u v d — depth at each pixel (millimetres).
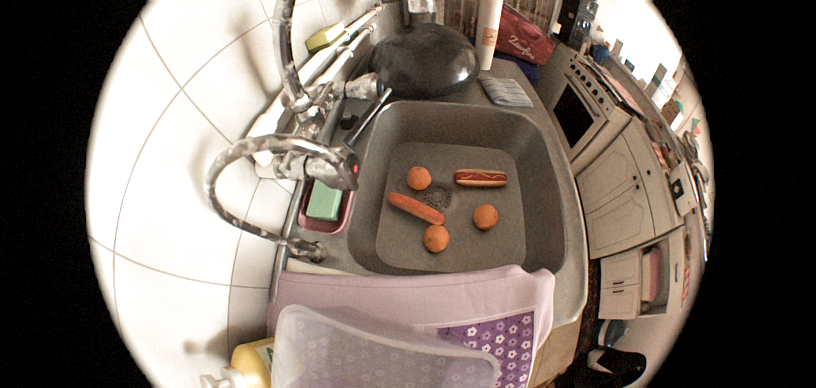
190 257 95
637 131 387
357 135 352
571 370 451
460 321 189
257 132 160
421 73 321
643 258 347
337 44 281
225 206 152
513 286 198
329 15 266
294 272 237
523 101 371
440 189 452
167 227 70
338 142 375
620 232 553
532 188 381
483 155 501
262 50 155
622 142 543
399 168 507
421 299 208
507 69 476
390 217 448
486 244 394
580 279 197
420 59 309
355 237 316
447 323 190
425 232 384
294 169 184
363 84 233
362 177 342
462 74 326
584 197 982
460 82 336
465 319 189
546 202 320
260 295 195
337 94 253
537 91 1412
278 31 100
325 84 256
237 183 170
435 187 458
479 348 167
